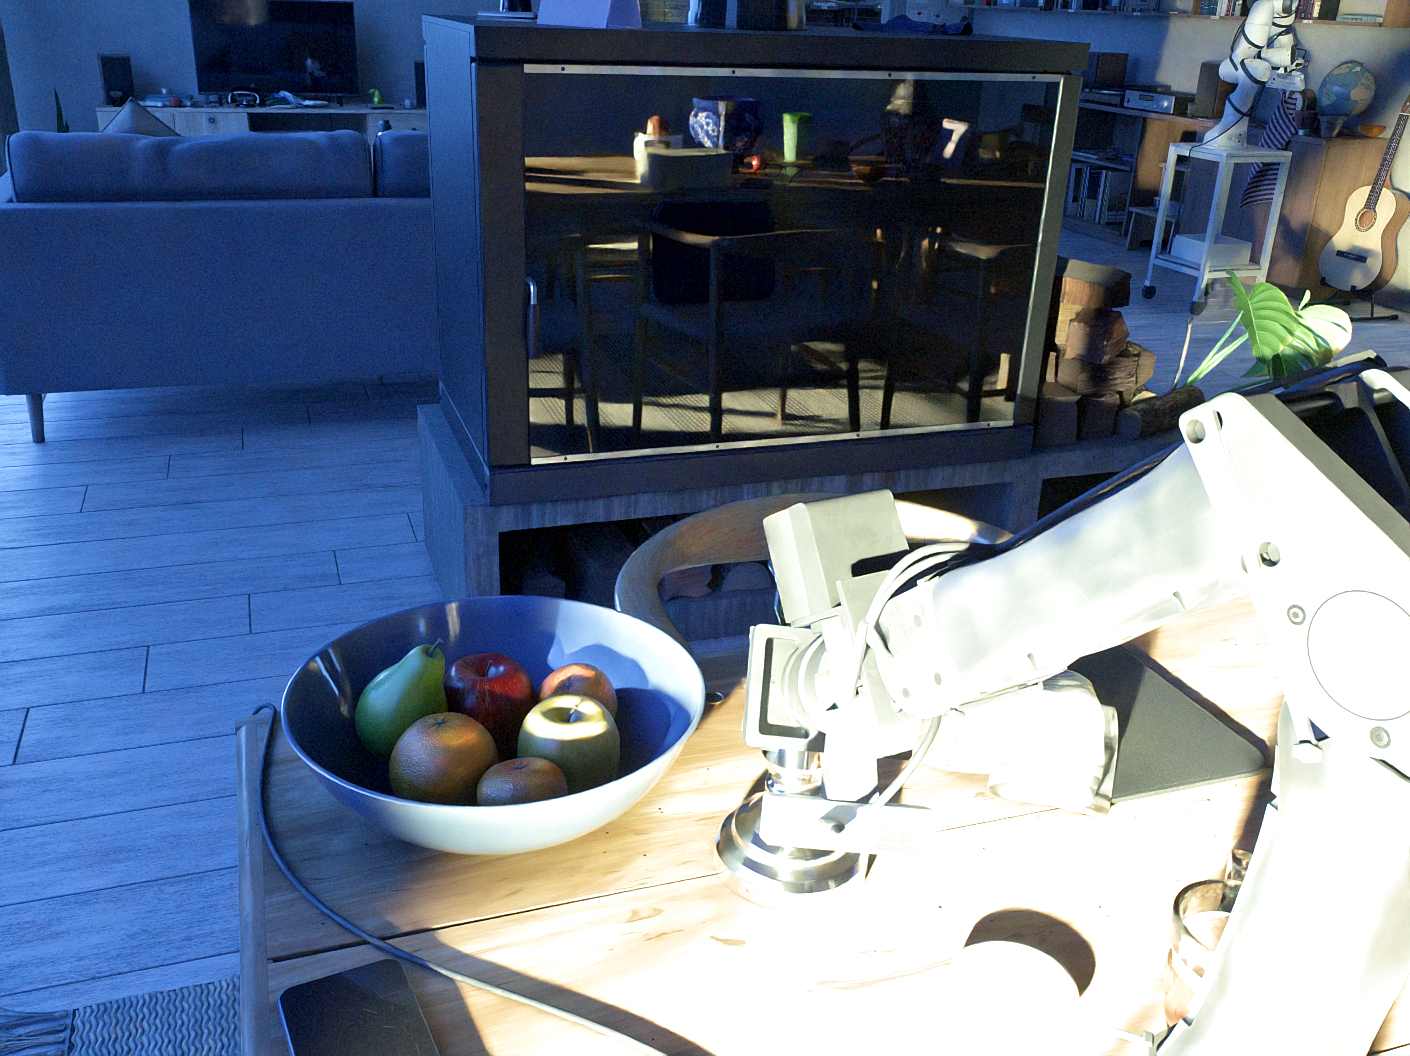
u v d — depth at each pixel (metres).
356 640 0.985
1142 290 6.261
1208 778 0.996
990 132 2.561
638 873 0.870
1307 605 0.383
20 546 3.135
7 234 3.524
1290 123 6.228
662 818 0.928
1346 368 0.448
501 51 2.188
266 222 3.730
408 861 0.874
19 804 2.173
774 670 0.766
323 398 4.321
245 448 3.839
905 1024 0.751
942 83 2.487
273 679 2.589
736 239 2.471
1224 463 0.400
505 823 0.792
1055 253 2.712
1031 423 2.961
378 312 3.937
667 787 0.965
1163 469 0.444
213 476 3.616
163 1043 1.695
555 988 0.768
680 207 2.410
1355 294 5.985
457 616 1.039
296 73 7.981
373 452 3.848
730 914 0.835
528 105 2.248
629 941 0.808
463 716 0.895
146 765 2.293
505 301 2.362
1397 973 0.433
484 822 0.789
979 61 2.483
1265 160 5.769
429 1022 0.740
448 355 2.848
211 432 3.961
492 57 2.188
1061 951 0.814
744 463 2.655
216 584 2.981
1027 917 0.843
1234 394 0.394
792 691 0.736
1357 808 0.393
